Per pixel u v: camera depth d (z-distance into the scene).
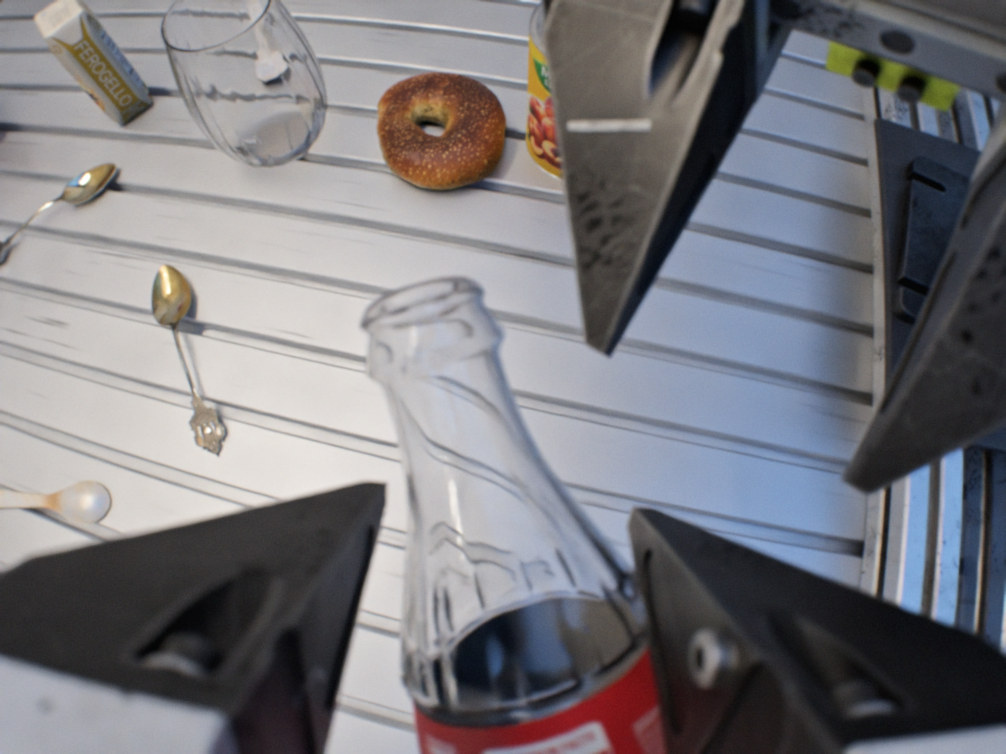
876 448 0.076
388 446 0.345
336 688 0.068
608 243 0.092
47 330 0.358
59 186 0.395
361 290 0.374
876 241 0.366
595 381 0.344
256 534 0.067
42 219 0.386
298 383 0.345
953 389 0.069
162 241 0.377
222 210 0.384
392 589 0.309
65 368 0.361
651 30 0.081
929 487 0.290
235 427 0.337
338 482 0.327
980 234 0.067
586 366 0.347
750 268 0.367
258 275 0.381
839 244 0.373
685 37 0.082
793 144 0.407
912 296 0.300
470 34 0.437
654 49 0.081
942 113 0.406
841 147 0.399
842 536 0.315
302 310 0.359
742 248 0.372
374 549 0.090
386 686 0.293
